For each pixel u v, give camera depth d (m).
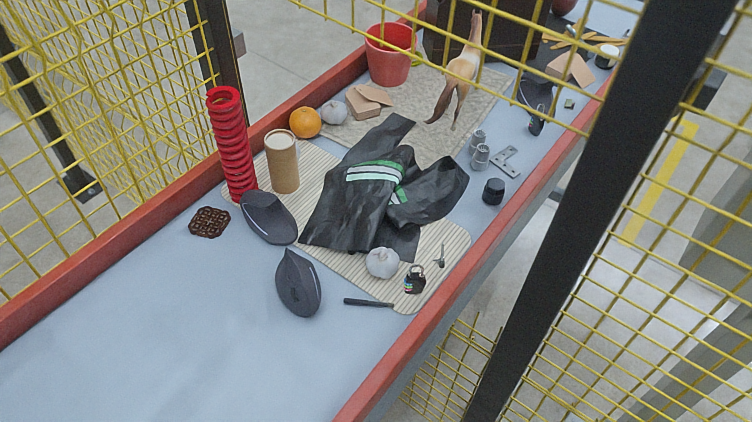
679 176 2.303
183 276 0.837
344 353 0.765
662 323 1.859
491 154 1.024
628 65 0.494
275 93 2.578
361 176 0.917
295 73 2.679
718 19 0.428
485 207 0.942
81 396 0.717
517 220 0.932
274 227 0.875
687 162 2.357
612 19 1.334
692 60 0.458
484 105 1.109
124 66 0.788
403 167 0.930
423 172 0.938
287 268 0.779
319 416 0.709
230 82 0.971
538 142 1.049
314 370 0.748
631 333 1.832
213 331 0.781
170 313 0.797
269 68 2.698
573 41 0.557
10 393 0.717
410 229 0.899
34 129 2.379
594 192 0.606
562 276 0.724
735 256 0.777
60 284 0.785
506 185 0.975
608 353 1.784
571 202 0.636
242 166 0.870
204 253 0.865
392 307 0.805
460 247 0.882
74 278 0.801
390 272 0.817
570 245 0.680
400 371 0.748
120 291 0.818
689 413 1.666
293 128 1.011
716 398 1.698
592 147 0.572
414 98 1.117
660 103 0.498
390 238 0.880
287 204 0.930
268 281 0.836
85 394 0.719
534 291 0.781
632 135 0.535
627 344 0.798
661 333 1.835
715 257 0.798
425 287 0.833
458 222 0.919
